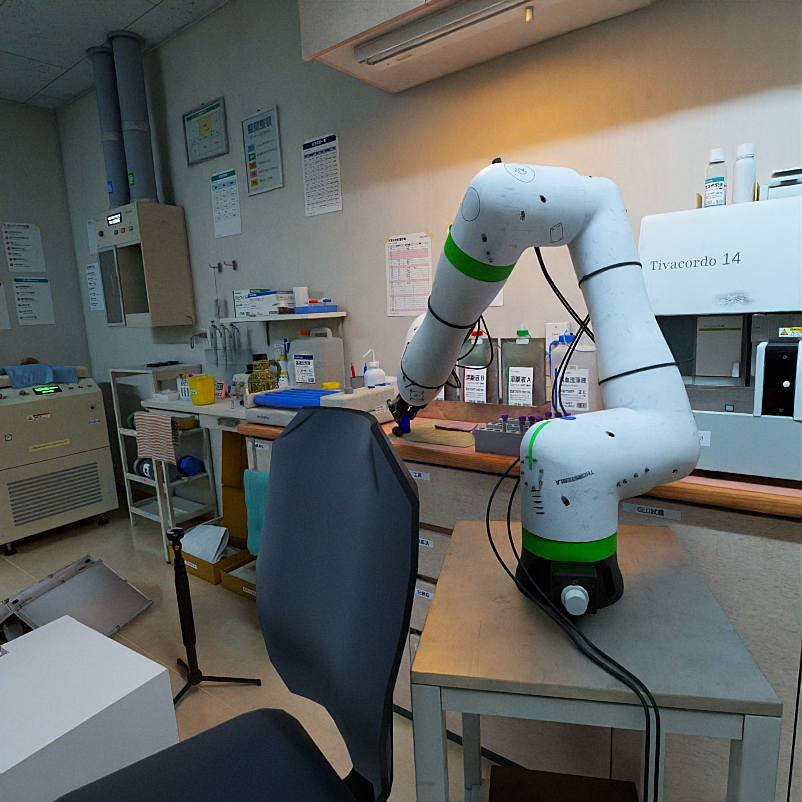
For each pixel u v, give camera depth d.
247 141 2.425
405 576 0.611
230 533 2.788
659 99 1.449
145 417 2.345
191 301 2.864
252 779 0.818
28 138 3.353
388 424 1.631
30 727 0.983
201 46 2.517
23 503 2.794
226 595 2.291
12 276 3.332
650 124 1.472
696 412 0.988
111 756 1.041
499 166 0.802
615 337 0.854
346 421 0.801
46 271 3.481
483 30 1.447
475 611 0.755
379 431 0.678
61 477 2.933
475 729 1.120
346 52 1.606
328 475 0.790
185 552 2.501
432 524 1.363
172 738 1.154
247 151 2.436
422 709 0.642
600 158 1.563
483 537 0.995
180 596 1.623
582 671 0.619
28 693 1.077
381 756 0.630
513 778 1.037
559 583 0.711
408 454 1.341
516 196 0.790
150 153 2.718
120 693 1.066
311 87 2.162
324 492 0.794
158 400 2.467
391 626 0.620
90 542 2.926
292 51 2.190
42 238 3.451
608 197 0.875
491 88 1.722
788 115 1.292
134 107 2.639
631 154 1.512
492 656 0.656
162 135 2.811
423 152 1.907
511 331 1.819
